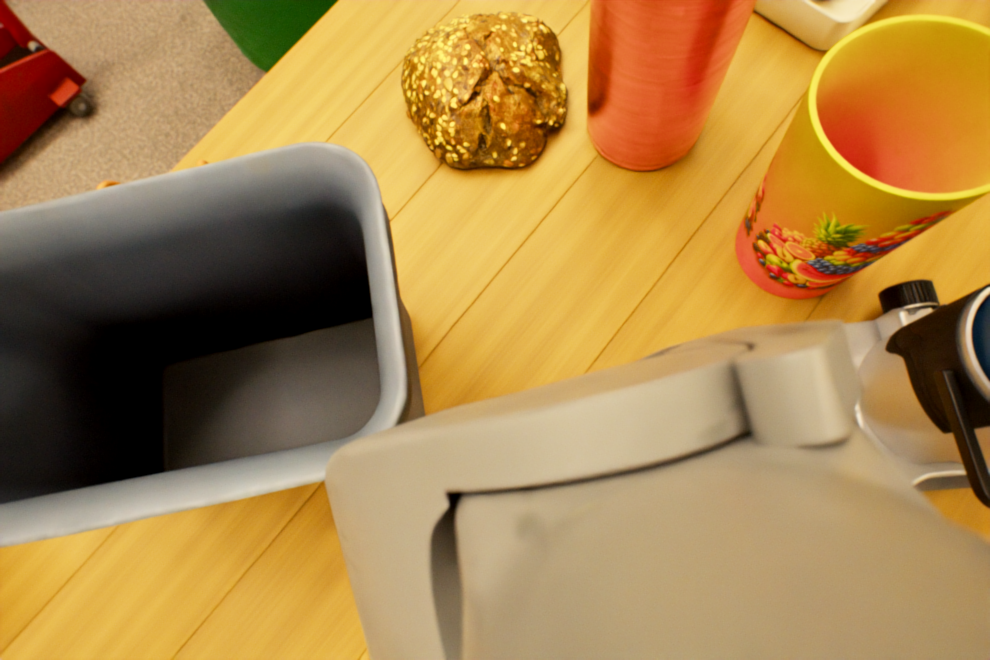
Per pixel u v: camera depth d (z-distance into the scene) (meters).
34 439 0.264
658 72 0.273
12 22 1.411
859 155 0.292
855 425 0.078
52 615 0.324
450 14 0.414
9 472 0.251
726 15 0.244
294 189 0.234
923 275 0.320
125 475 0.309
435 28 0.374
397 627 0.110
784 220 0.265
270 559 0.319
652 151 0.335
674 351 0.114
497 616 0.058
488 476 0.085
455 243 0.361
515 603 0.055
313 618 0.307
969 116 0.239
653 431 0.075
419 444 0.094
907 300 0.291
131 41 1.621
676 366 0.086
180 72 1.567
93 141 1.534
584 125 0.374
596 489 0.074
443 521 0.100
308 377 0.343
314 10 1.288
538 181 0.366
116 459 0.305
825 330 0.081
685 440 0.075
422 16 0.417
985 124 0.233
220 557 0.322
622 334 0.331
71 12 1.680
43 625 0.323
